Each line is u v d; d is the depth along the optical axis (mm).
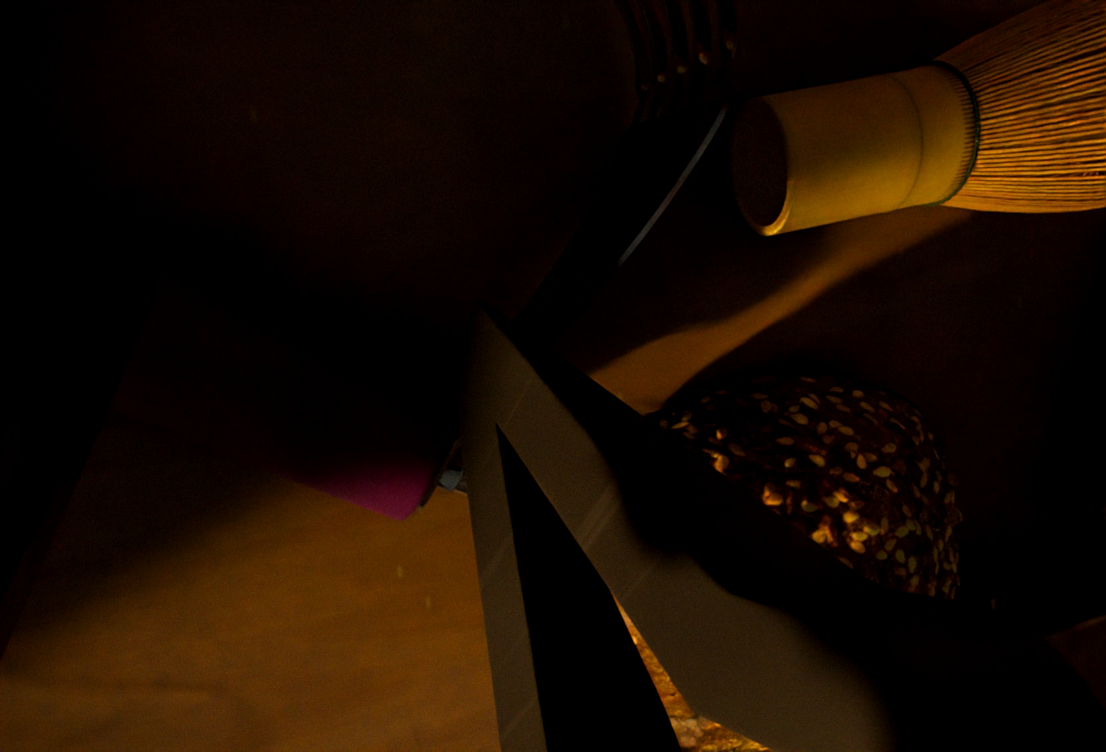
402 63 157
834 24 187
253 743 164
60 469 61
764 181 181
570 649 77
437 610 174
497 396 88
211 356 126
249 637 161
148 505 152
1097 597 213
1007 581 229
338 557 165
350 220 157
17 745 150
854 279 198
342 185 156
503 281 169
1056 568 233
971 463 219
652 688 80
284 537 161
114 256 66
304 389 131
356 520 165
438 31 158
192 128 146
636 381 182
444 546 172
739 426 164
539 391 79
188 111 146
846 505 159
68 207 141
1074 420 223
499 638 80
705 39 134
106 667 153
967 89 157
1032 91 169
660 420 169
